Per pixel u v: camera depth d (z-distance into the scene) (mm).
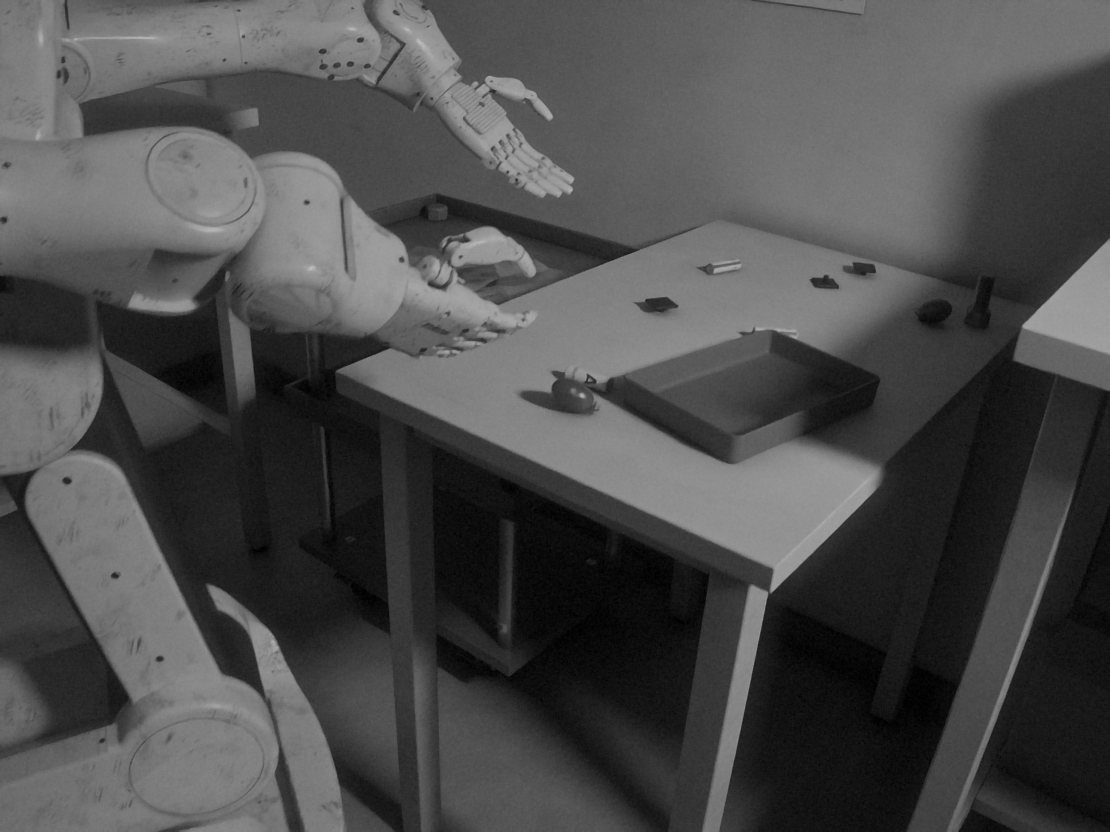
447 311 723
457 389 999
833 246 1465
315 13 1023
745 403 990
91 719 1038
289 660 1693
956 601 1538
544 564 1762
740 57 1447
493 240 717
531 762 1518
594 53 1606
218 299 1712
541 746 1548
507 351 1083
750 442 887
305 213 608
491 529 1849
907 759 1538
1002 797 1091
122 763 876
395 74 1107
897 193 1372
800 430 934
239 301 601
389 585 1161
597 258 1585
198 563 1919
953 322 1218
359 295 639
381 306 663
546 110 1185
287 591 1858
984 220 1307
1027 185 1253
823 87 1384
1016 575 832
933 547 1432
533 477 893
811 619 1733
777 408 983
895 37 1292
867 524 1596
